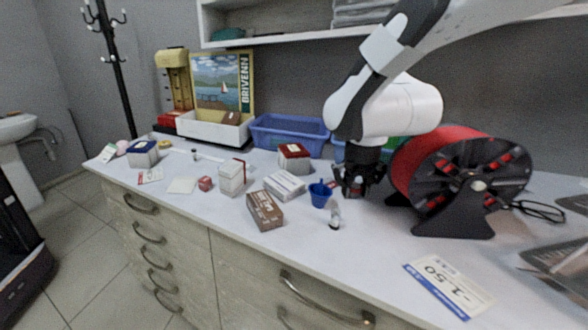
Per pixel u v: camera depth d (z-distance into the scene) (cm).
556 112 54.0
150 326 95.5
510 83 56.3
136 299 106.6
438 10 19.5
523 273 34.3
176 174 69.8
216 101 94.5
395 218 46.6
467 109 62.4
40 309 105.2
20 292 101.6
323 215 48.8
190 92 103.5
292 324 50.3
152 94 138.5
